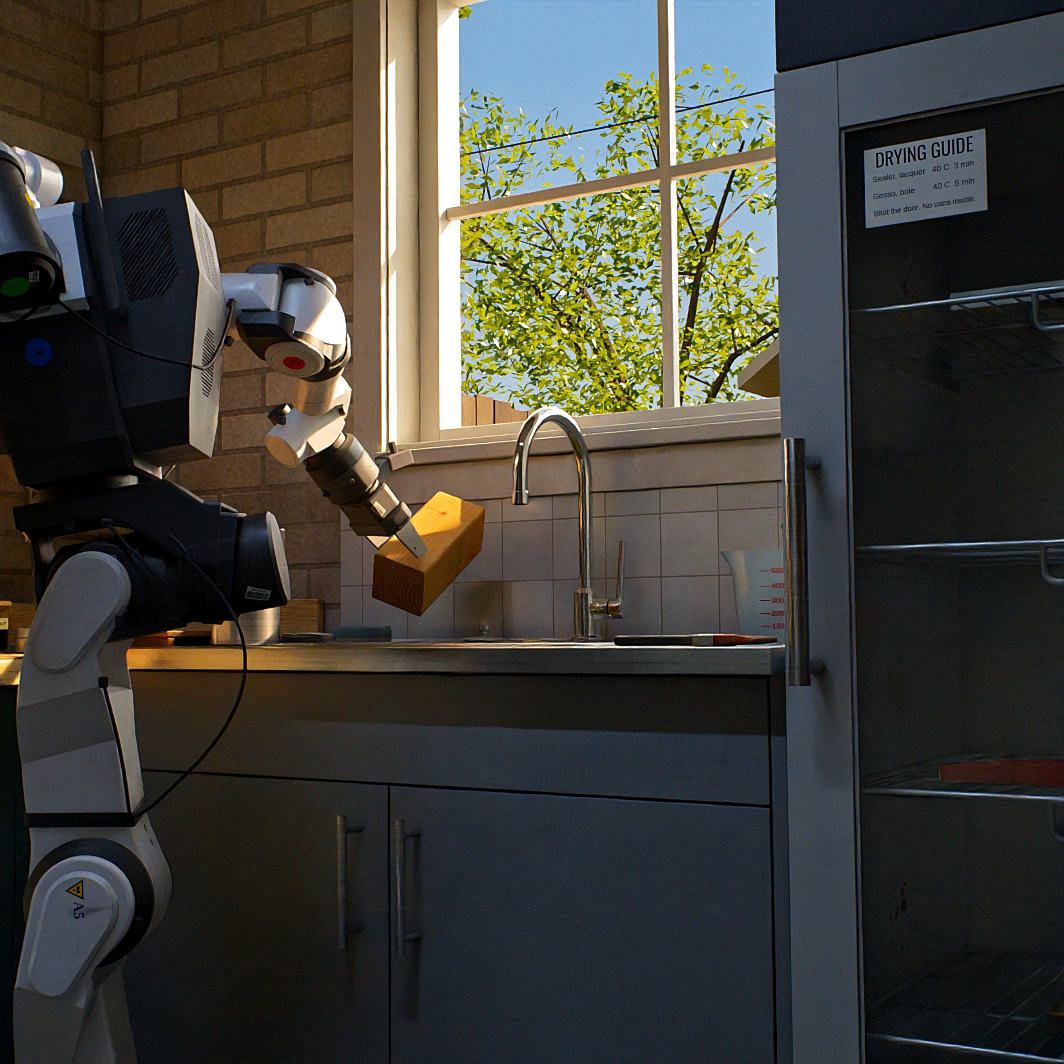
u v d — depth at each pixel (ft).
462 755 6.274
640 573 8.001
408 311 9.183
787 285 5.543
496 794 6.175
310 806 6.692
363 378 9.024
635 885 5.817
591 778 5.943
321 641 7.837
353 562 9.034
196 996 6.998
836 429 5.415
